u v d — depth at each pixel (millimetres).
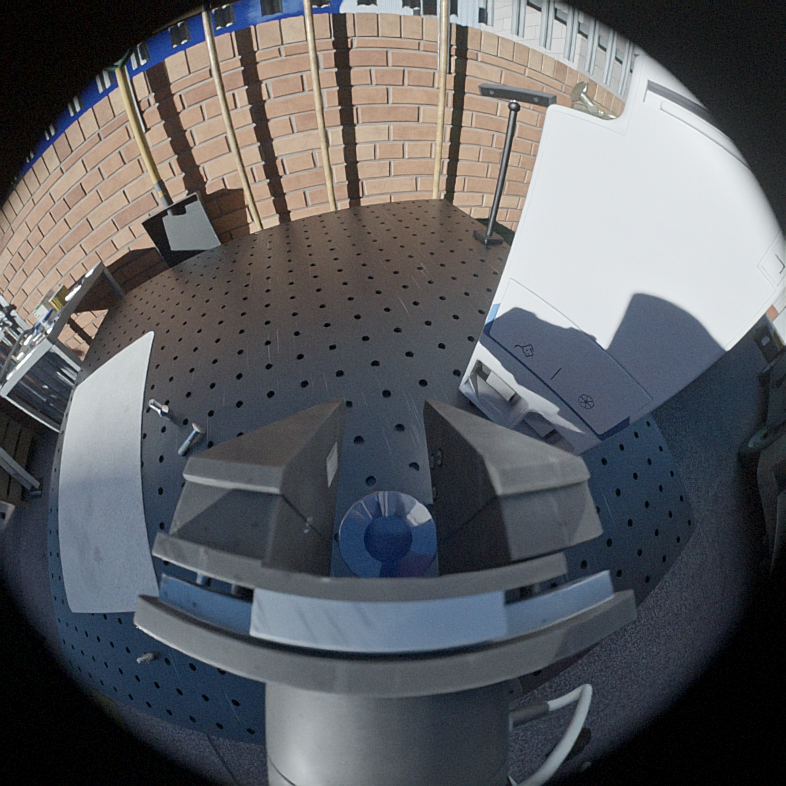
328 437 93
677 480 229
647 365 109
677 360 88
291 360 364
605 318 123
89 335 758
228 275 509
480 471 56
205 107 334
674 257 64
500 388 275
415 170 761
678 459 853
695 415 976
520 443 62
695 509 674
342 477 277
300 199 761
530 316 177
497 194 444
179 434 304
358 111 521
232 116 403
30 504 634
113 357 400
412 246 524
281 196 728
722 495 641
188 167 484
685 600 418
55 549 159
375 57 343
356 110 515
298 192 735
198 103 310
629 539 205
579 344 152
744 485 587
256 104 401
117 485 253
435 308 412
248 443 59
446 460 88
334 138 591
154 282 562
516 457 53
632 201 67
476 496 57
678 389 93
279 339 387
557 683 427
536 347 189
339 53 312
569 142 71
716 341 59
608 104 377
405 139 641
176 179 497
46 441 971
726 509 579
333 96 451
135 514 234
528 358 204
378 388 335
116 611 145
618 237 87
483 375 301
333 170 701
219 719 93
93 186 309
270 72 315
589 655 465
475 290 438
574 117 57
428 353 363
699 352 72
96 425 307
